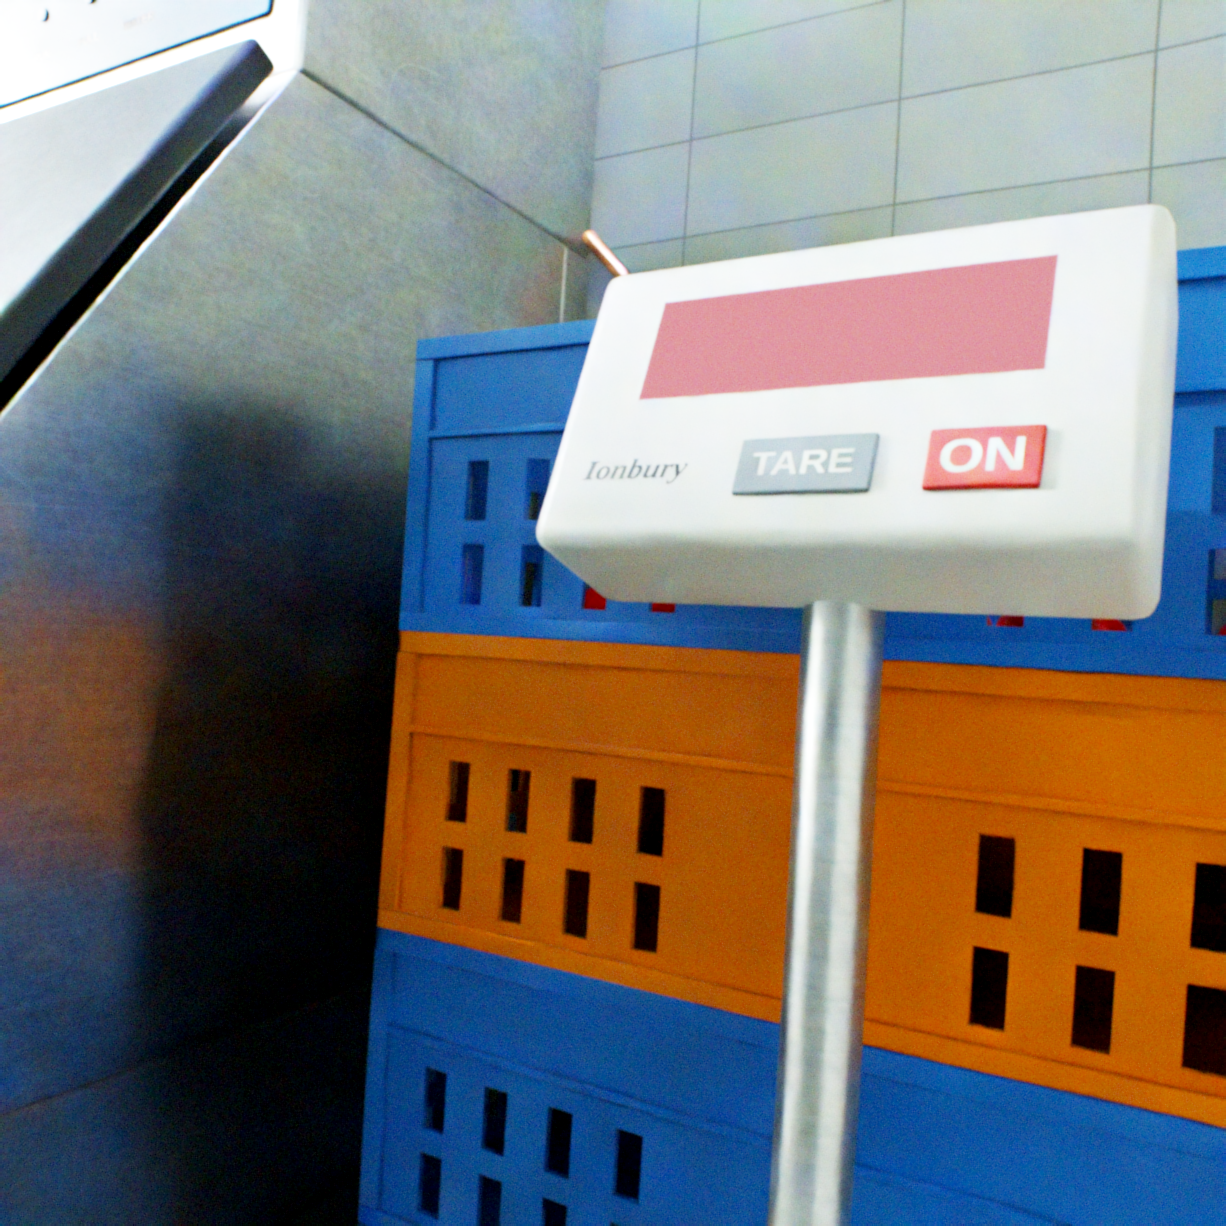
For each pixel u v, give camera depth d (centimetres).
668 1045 54.1
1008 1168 45.8
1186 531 43.6
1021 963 46.1
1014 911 46.4
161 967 63.9
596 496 40.5
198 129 63.7
